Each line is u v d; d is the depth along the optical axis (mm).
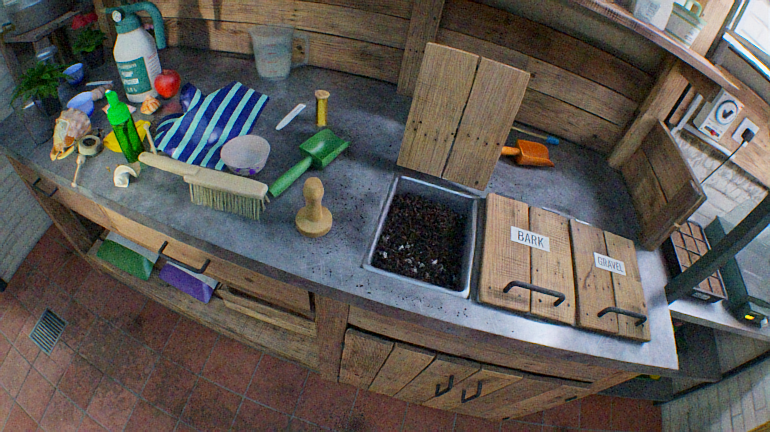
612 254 615
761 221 373
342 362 866
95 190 557
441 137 626
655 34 445
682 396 1062
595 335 509
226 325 1104
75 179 551
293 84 881
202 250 564
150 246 714
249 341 1105
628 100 750
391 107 862
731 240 444
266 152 639
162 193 581
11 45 792
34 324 1041
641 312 528
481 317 514
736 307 633
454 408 1008
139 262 1140
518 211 653
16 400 793
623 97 750
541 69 783
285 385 1178
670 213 582
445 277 595
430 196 716
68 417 854
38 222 1294
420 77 568
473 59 527
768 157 631
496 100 558
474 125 596
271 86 864
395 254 615
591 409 1213
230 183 542
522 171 771
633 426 1147
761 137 607
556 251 599
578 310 525
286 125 757
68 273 1256
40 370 926
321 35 879
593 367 576
